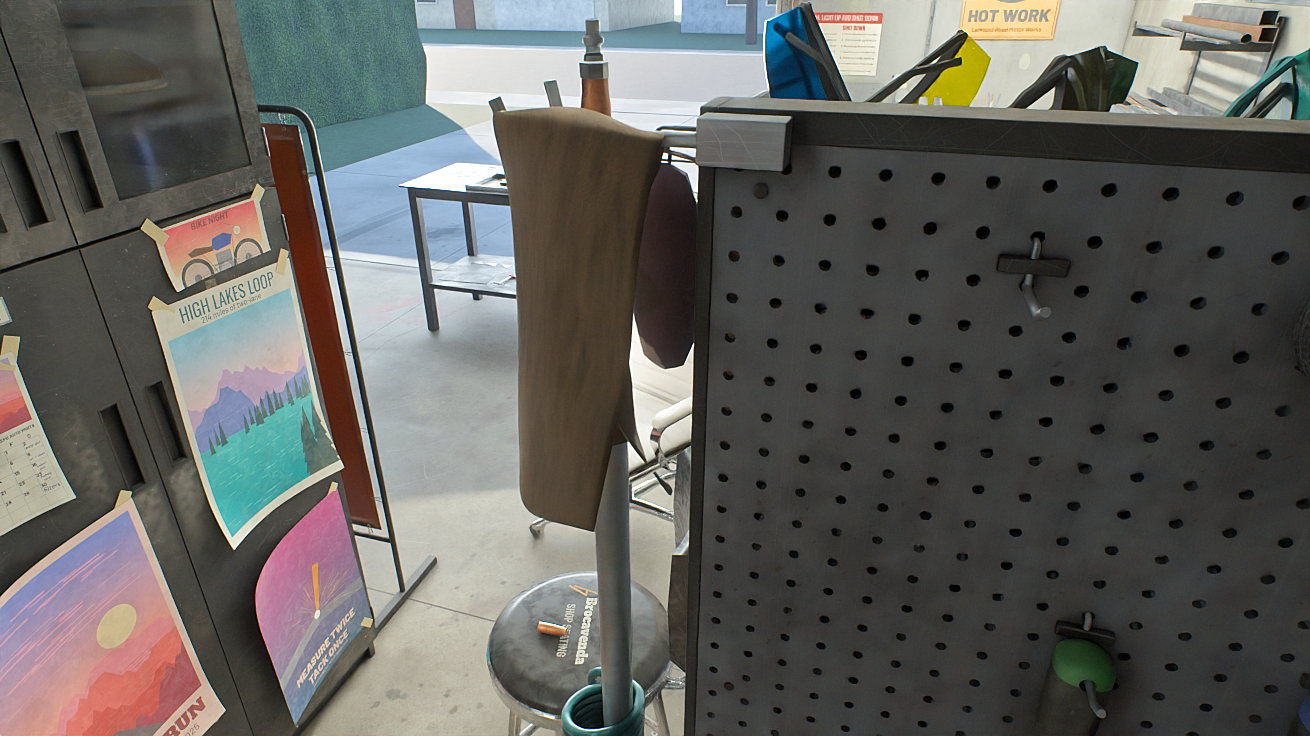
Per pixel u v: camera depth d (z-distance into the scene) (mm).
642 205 398
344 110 11092
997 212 379
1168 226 358
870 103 408
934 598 492
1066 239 375
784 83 497
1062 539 452
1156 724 480
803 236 416
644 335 530
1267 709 451
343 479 2391
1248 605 427
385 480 3162
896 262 406
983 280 396
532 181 395
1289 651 431
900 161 383
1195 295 367
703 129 387
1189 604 438
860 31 3834
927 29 3742
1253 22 2000
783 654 555
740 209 427
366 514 2433
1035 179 368
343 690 2227
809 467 479
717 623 563
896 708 543
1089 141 354
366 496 2394
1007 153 367
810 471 480
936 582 486
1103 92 457
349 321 2092
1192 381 385
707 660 582
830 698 559
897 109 389
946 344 417
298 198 1968
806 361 448
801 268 424
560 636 1431
